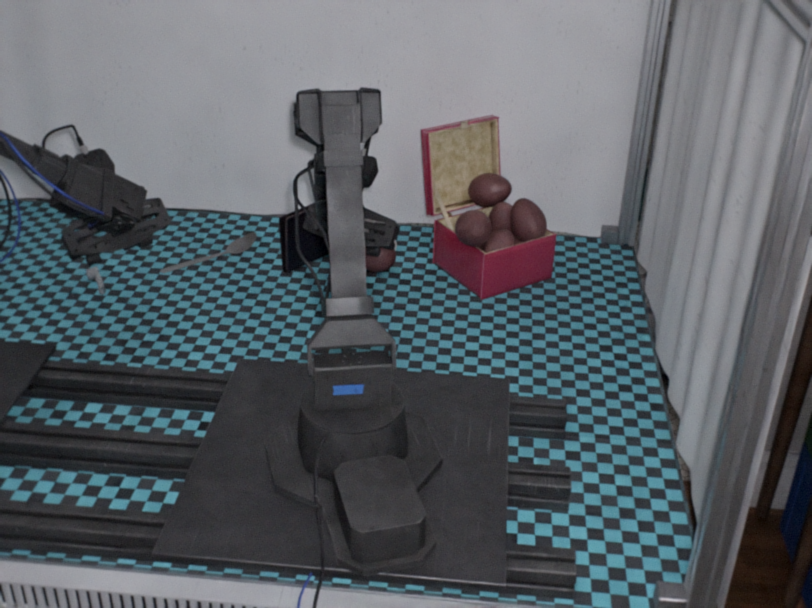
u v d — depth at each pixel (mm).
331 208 1124
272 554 1072
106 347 1495
